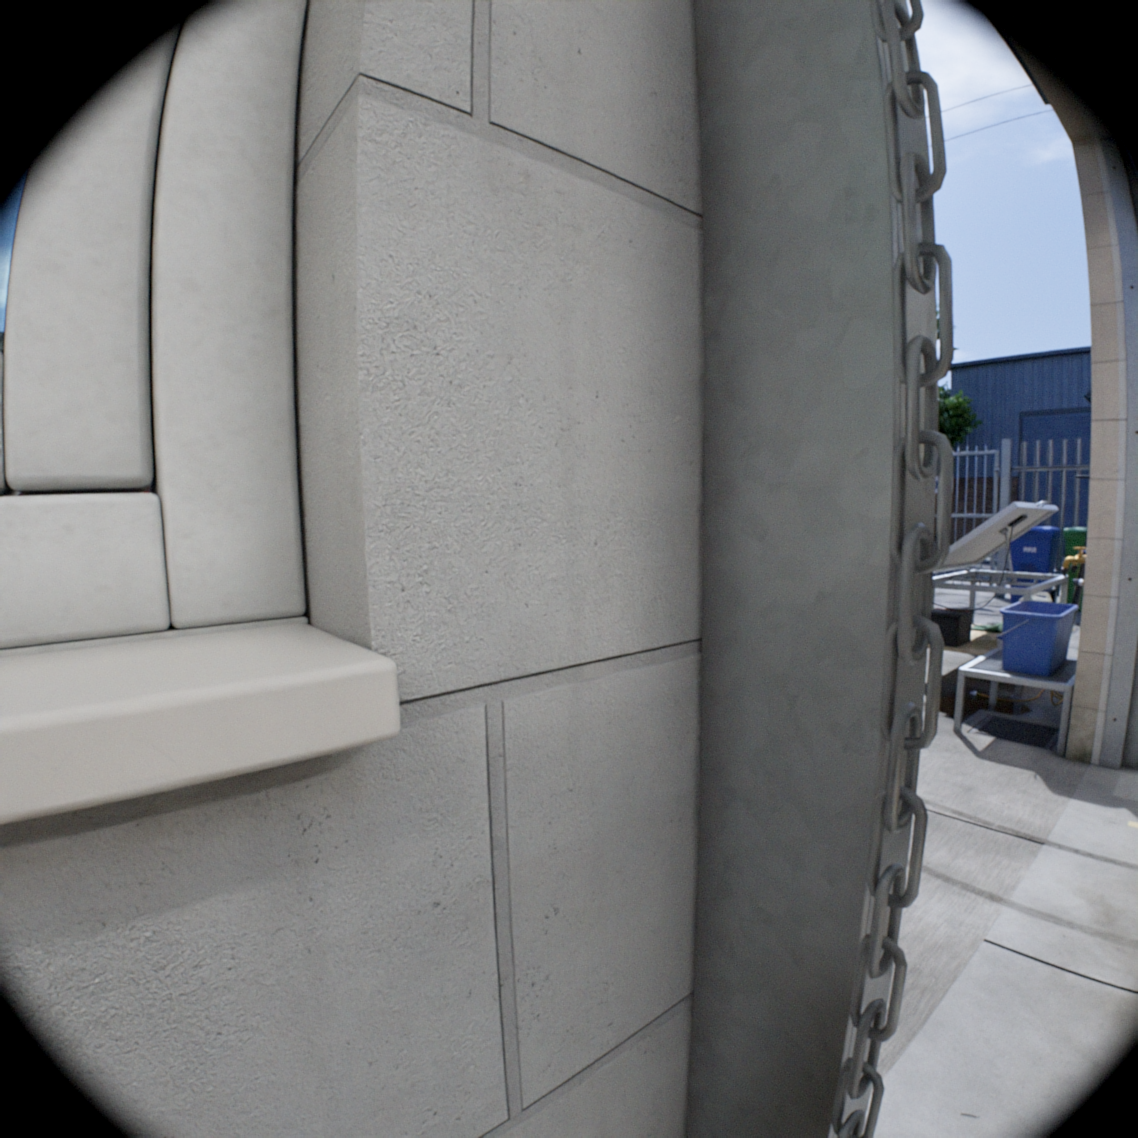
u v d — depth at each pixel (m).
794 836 0.297
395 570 0.219
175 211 0.215
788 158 0.262
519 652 0.258
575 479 0.270
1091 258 2.042
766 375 0.285
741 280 0.290
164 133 0.209
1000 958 1.238
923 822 0.198
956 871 1.601
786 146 0.262
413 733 0.230
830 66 0.239
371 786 0.220
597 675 0.289
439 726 0.237
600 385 0.274
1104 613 2.172
